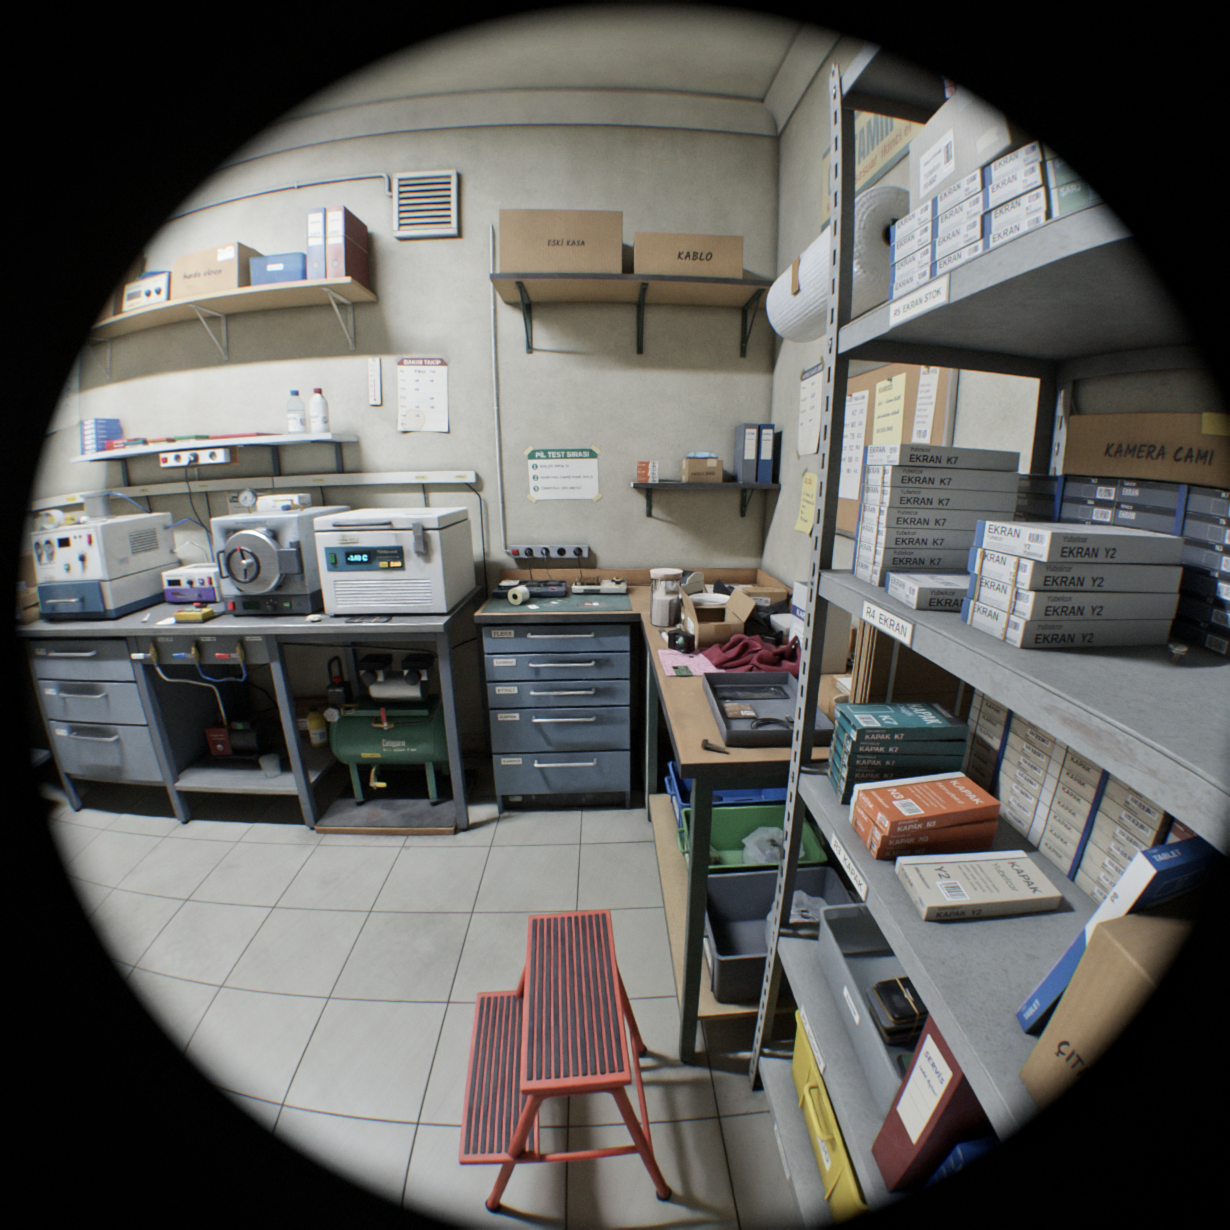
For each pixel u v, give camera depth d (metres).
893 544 0.691
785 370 2.115
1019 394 0.884
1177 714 0.319
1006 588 0.478
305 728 2.356
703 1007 1.228
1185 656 0.435
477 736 2.627
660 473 2.353
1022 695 0.401
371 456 2.244
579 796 2.225
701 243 1.857
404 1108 1.062
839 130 0.639
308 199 1.928
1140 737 0.294
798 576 2.028
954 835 0.686
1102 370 0.682
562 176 1.994
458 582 2.031
